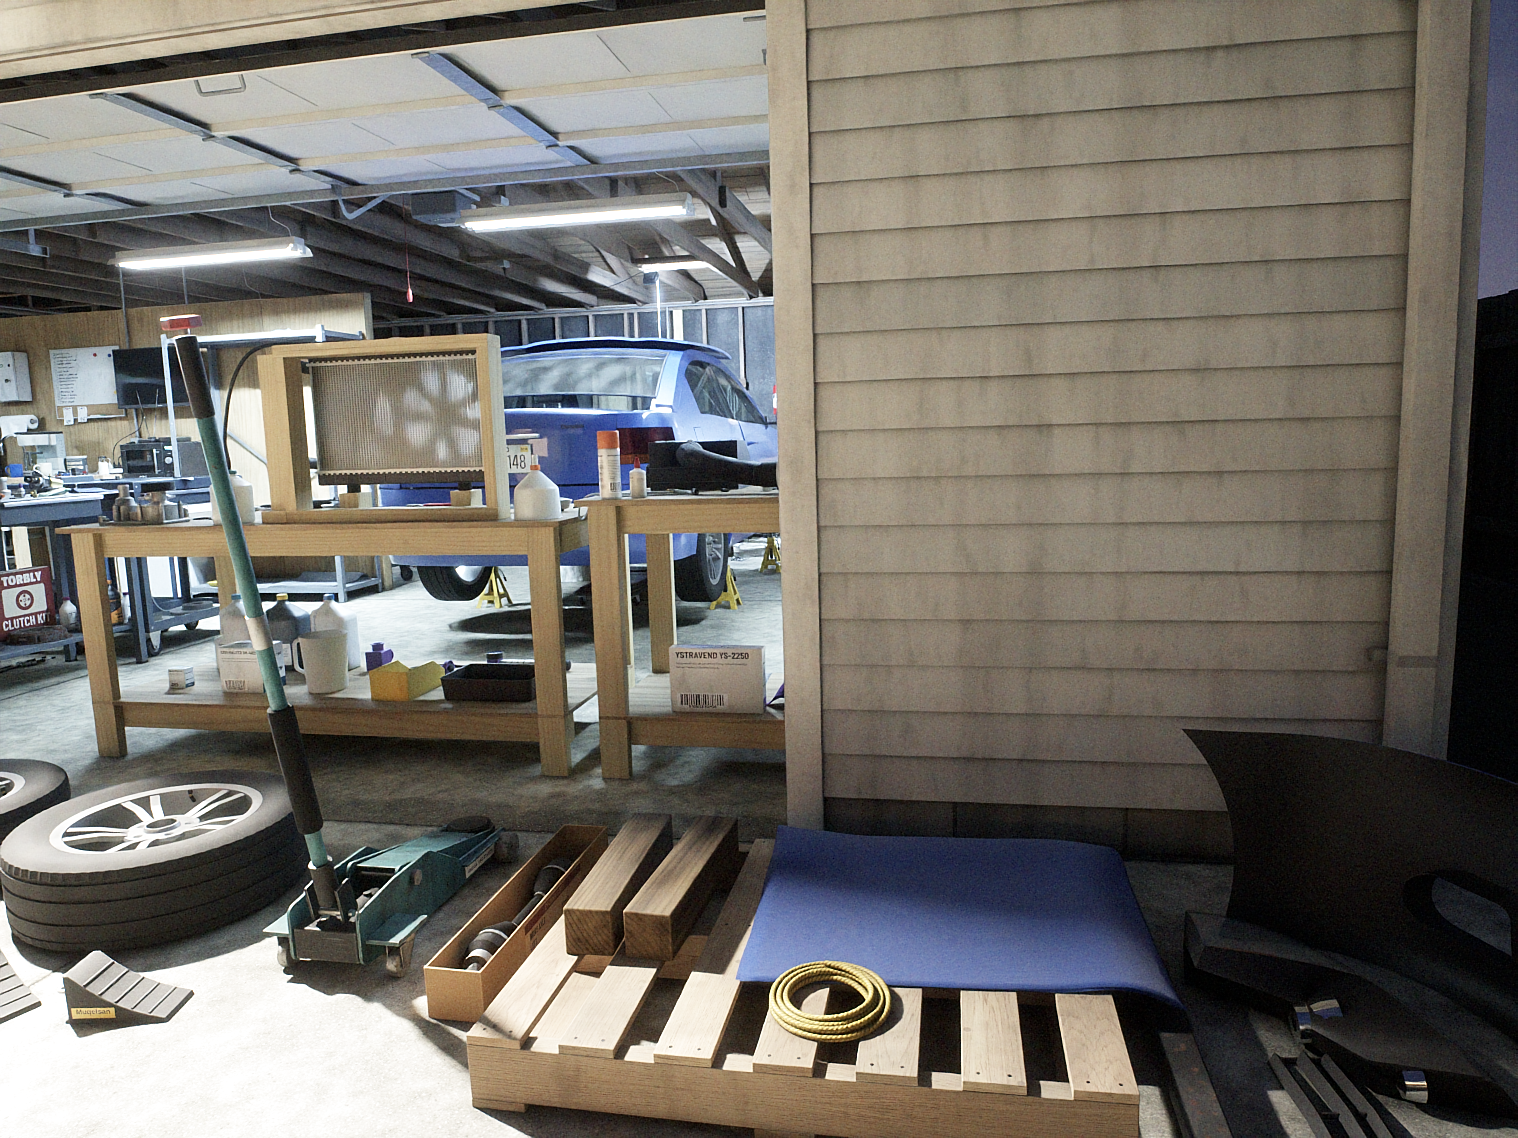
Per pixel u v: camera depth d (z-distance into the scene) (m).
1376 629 2.190
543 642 3.008
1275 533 2.201
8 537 7.624
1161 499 2.233
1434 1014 1.690
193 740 3.533
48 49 2.595
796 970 1.642
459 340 2.977
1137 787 2.331
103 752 3.369
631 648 3.668
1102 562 2.272
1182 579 2.252
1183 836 2.340
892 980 1.633
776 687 3.278
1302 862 1.946
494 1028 1.534
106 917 2.001
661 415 4.752
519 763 3.192
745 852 2.210
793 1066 1.424
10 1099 1.565
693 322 10.885
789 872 2.049
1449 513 2.113
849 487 2.362
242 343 6.948
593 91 3.487
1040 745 2.358
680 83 3.435
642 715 2.992
